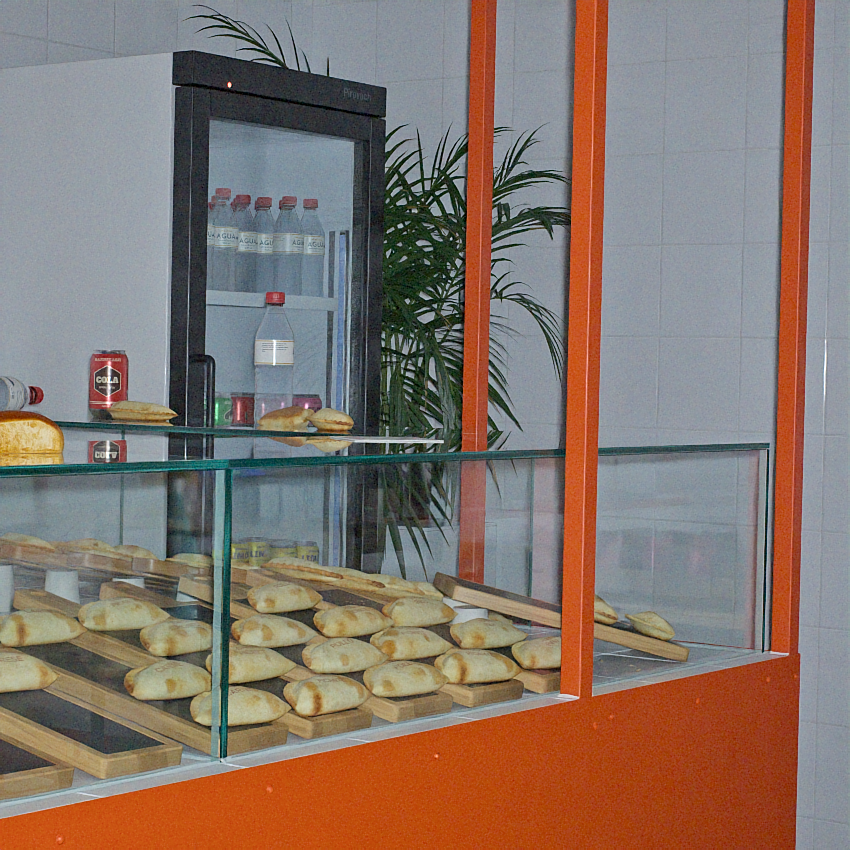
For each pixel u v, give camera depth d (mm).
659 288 4674
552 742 2566
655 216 4678
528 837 2530
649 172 4687
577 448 2616
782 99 4495
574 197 2617
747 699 2964
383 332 5125
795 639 3081
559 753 2579
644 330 4697
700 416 4615
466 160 4978
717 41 4585
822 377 4444
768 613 4521
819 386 4448
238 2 5032
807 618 4467
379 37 5127
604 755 2663
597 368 2625
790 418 3064
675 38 4646
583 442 2611
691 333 4627
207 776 2072
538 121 4858
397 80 5096
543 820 2555
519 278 4892
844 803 4420
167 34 4843
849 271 4406
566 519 2626
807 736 4469
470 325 3395
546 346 4849
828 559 4438
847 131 4407
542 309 4855
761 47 4523
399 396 4559
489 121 3390
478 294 3386
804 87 3050
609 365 4750
